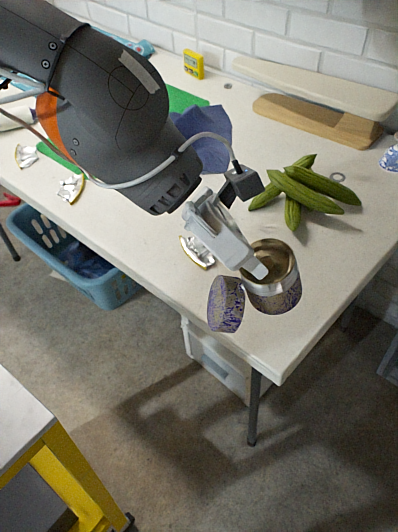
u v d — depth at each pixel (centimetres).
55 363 165.5
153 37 162.3
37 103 52.5
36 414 72.7
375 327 167.3
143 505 133.2
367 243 95.0
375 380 153.8
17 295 187.8
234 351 83.3
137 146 48.8
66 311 180.7
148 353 165.6
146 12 157.9
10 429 71.5
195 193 109.3
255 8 128.0
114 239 100.5
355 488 132.9
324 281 89.1
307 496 132.1
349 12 111.6
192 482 136.2
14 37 43.8
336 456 138.7
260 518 129.2
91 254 179.9
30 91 44.3
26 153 123.2
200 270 92.9
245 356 81.3
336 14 113.9
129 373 160.8
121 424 148.9
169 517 130.8
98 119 45.5
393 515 128.4
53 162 121.1
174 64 154.1
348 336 165.4
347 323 162.2
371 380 153.9
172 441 144.3
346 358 159.6
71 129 48.7
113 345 168.8
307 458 138.7
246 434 144.3
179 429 146.6
